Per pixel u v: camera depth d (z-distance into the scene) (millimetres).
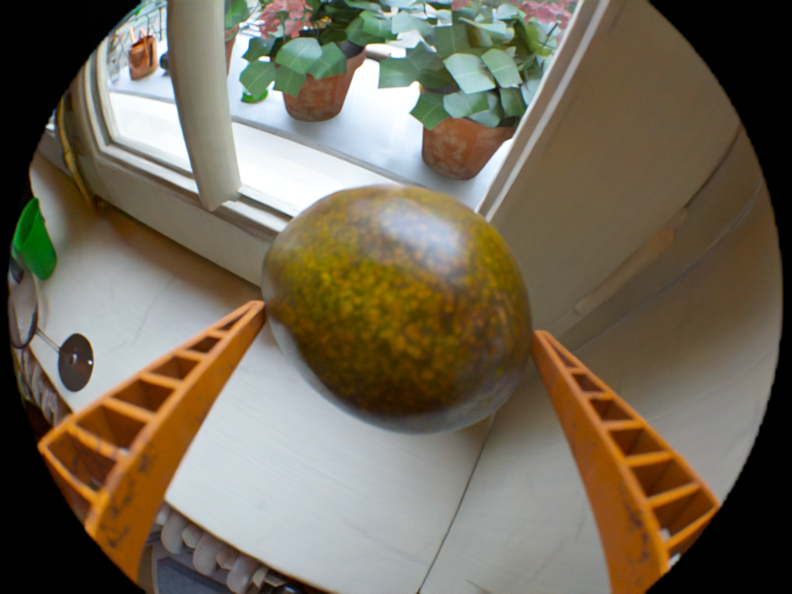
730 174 95
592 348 227
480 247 86
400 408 86
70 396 271
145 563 770
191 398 65
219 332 87
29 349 414
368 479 310
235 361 88
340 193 104
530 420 270
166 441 54
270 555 259
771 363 58
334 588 254
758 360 73
